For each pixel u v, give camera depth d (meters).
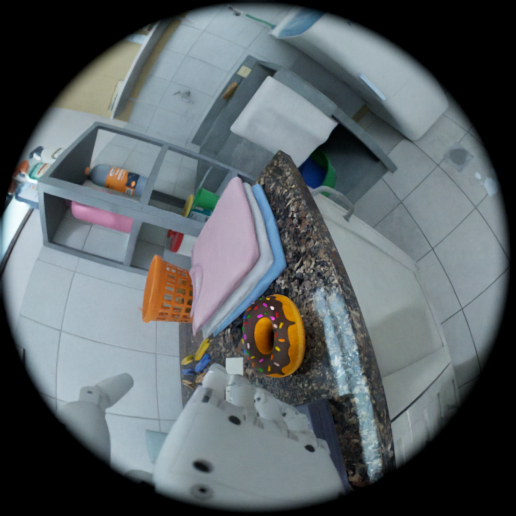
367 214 1.244
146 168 1.032
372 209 1.218
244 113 0.776
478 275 0.606
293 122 0.809
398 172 1.084
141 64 0.836
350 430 0.161
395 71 0.618
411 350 0.368
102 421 0.057
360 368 0.183
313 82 1.160
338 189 1.316
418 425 0.240
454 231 0.752
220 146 1.389
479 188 0.623
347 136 1.321
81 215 0.535
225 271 0.343
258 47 0.938
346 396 0.183
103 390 0.081
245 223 0.329
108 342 0.519
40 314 0.411
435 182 0.864
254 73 1.010
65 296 0.499
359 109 1.324
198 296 0.436
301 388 0.234
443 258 0.789
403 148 1.058
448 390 0.404
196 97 1.173
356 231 0.516
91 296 0.559
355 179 1.210
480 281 0.591
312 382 0.224
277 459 0.060
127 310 0.613
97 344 0.494
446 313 0.716
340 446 0.160
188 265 0.853
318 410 0.178
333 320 0.229
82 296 0.539
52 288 0.479
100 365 0.464
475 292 0.605
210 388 0.105
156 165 0.650
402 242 1.010
